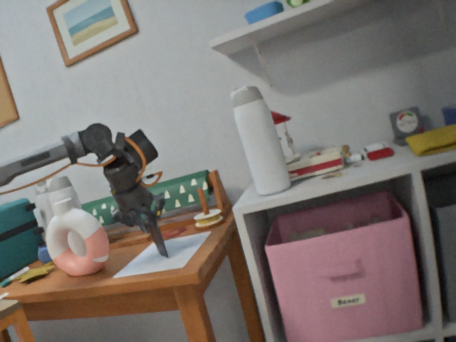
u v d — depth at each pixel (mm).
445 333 663
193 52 1164
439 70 832
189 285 762
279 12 900
